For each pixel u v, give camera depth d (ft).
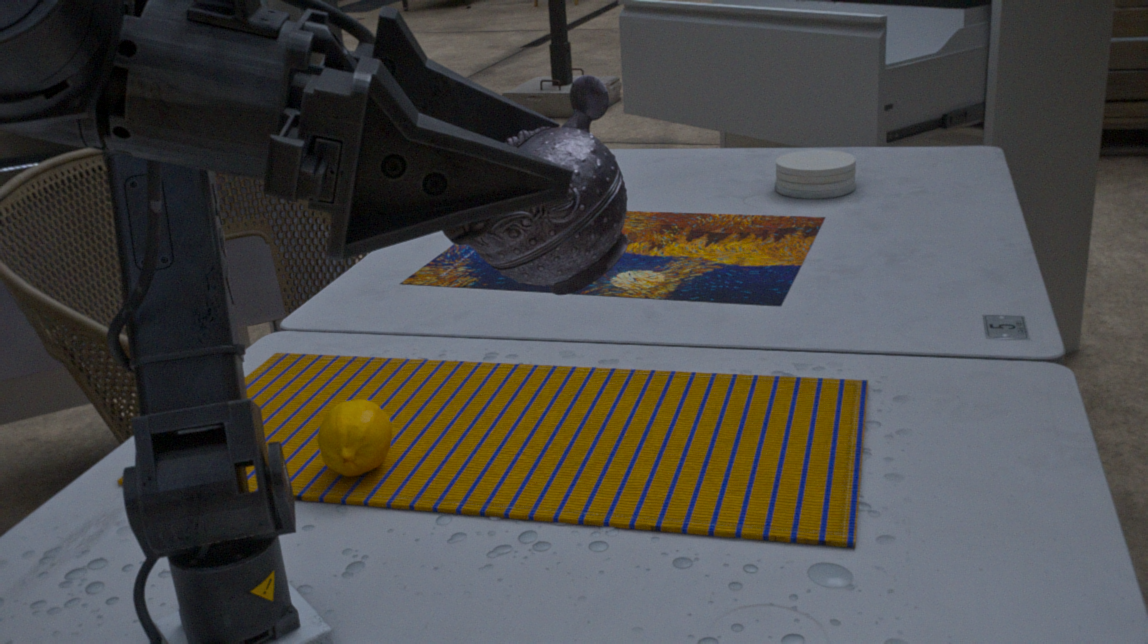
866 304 3.597
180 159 1.283
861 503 2.508
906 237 4.178
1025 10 7.322
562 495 2.610
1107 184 12.919
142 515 1.883
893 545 2.353
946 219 4.341
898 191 4.736
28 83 1.109
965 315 3.456
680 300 3.749
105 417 5.129
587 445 2.827
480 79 22.655
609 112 18.711
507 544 2.462
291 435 2.999
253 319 7.557
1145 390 8.162
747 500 2.532
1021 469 2.597
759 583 2.264
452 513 2.599
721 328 3.501
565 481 2.669
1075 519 2.393
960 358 3.202
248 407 1.935
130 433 4.788
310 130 1.118
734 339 3.414
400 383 3.258
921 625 2.107
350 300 3.982
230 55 1.229
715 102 7.953
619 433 2.874
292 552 2.495
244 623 2.072
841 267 3.930
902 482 2.582
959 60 7.223
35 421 9.054
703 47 7.897
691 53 8.013
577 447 2.821
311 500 2.692
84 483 2.864
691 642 2.109
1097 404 8.018
